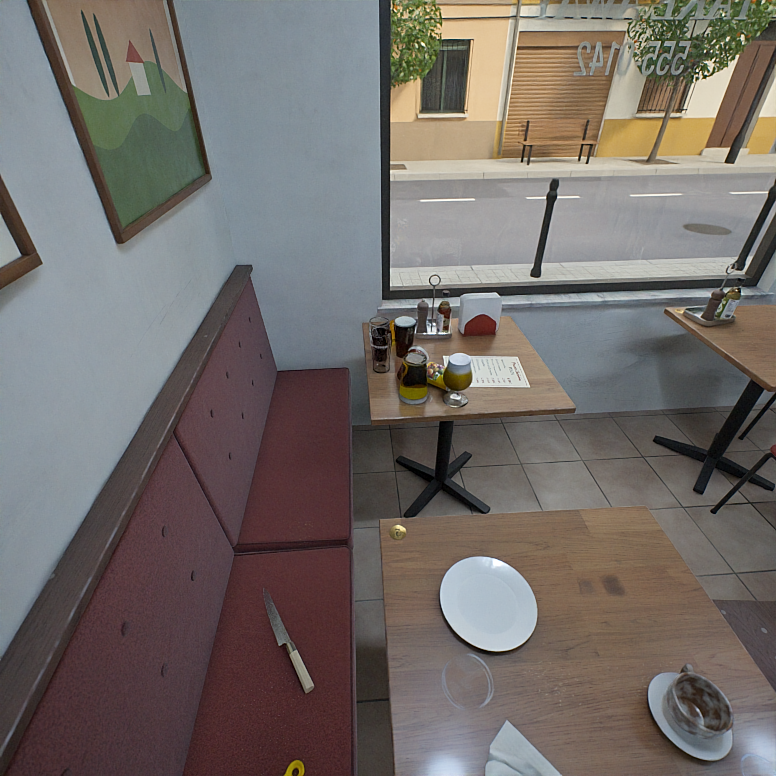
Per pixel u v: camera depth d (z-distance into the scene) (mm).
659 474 2191
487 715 745
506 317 1993
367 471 2224
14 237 659
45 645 604
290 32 1469
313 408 1923
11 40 680
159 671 870
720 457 2183
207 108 1577
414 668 805
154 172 1146
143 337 1054
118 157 971
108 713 713
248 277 1792
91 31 890
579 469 2224
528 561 982
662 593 919
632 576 951
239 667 1074
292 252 1907
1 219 639
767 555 1815
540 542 1022
